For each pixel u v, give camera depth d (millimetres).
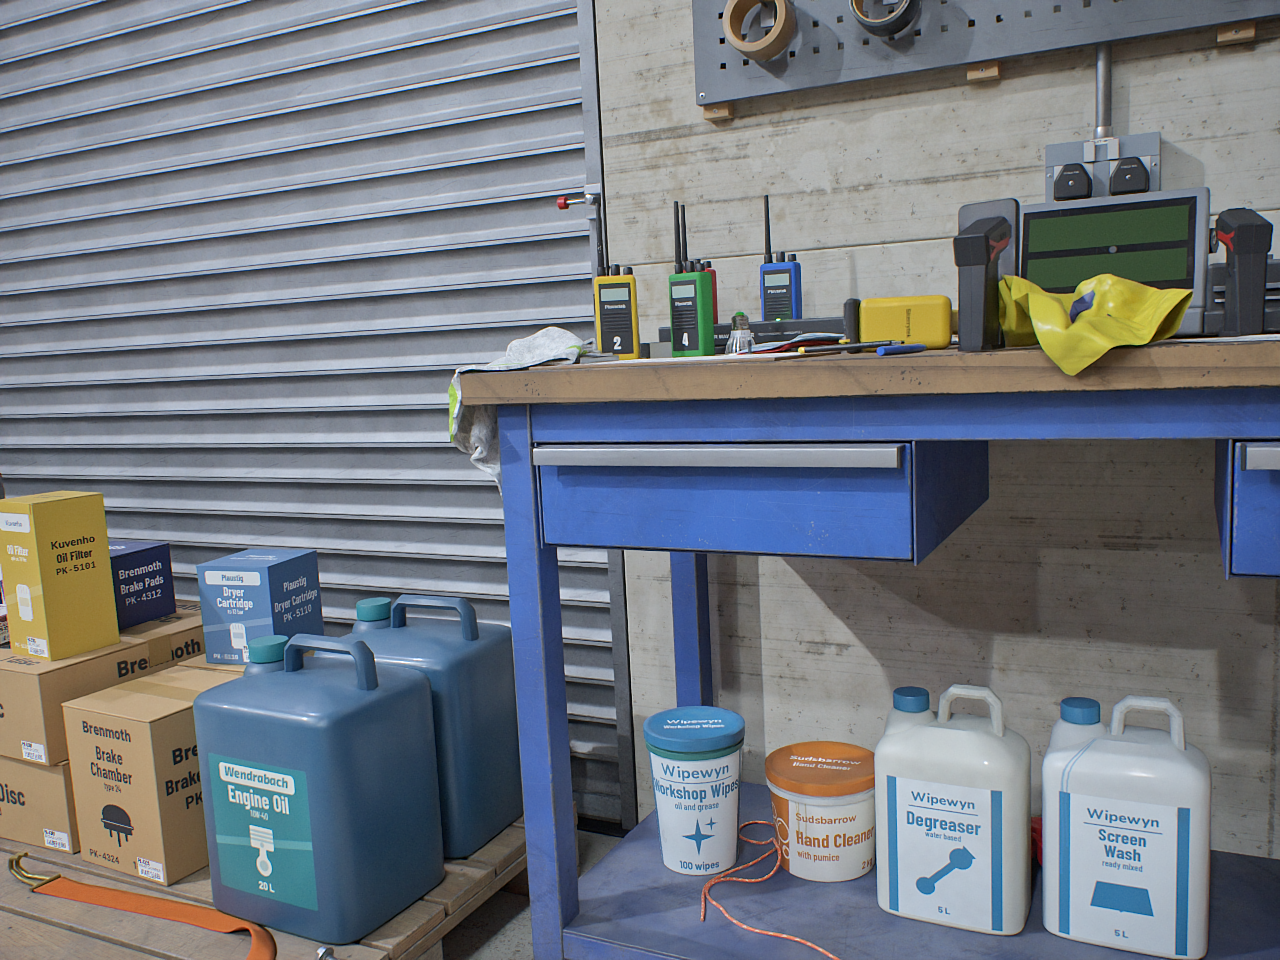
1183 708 1591
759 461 1194
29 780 1844
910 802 1399
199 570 1934
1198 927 1293
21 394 2800
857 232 1703
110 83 2498
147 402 2595
